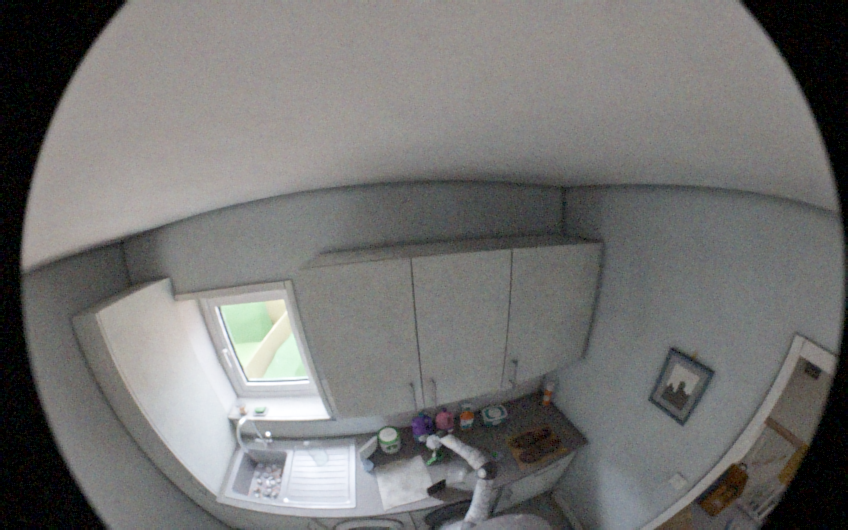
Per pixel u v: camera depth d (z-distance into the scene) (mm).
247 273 950
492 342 986
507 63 157
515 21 98
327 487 921
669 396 619
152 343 603
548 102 229
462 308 903
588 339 1177
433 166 702
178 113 110
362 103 234
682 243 596
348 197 993
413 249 961
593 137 330
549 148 450
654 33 56
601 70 133
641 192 750
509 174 878
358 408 917
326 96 199
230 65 92
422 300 854
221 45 67
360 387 890
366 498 886
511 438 1256
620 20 62
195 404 806
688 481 363
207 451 737
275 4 56
